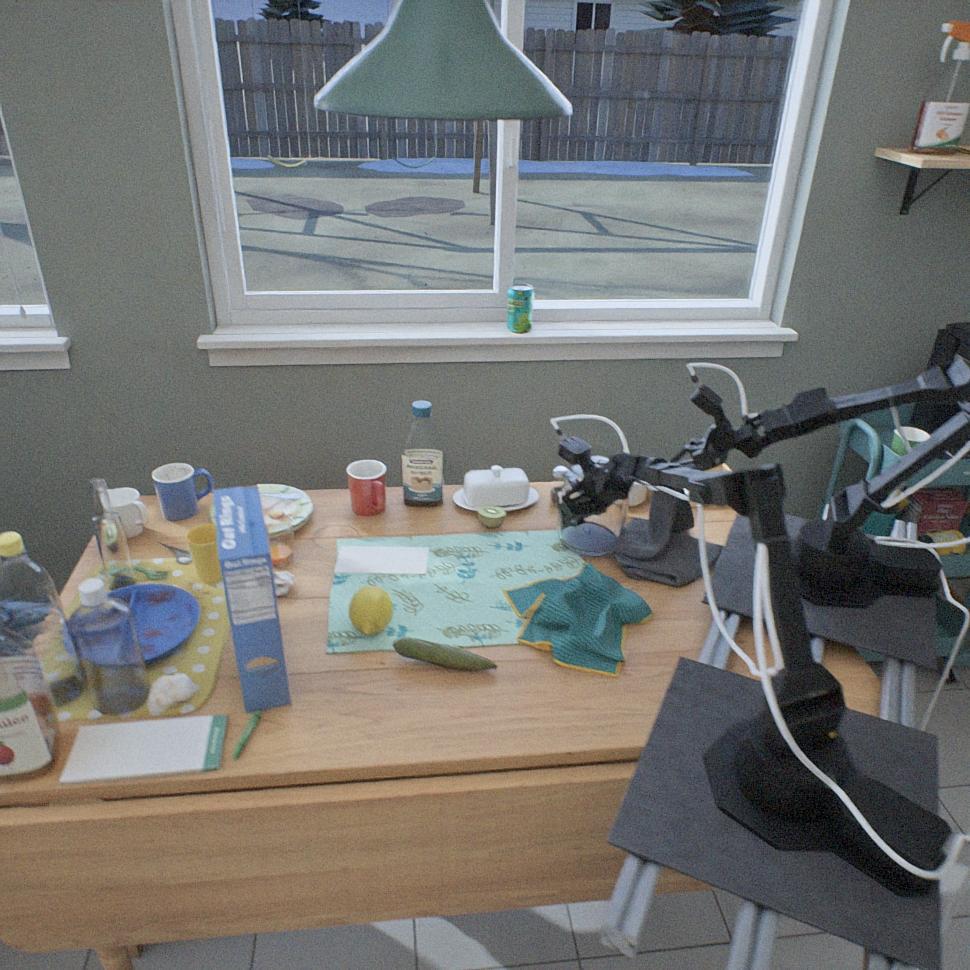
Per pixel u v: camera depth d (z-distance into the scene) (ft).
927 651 4.303
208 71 5.844
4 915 3.812
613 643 4.492
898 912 3.001
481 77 3.134
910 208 6.726
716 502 3.420
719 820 3.338
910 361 7.467
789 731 3.218
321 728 3.917
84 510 7.235
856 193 6.608
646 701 4.137
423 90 3.084
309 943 5.462
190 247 6.206
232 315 6.744
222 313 6.726
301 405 6.974
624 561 5.095
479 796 3.776
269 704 4.004
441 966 5.354
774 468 3.372
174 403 6.827
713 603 3.898
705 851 3.209
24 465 6.948
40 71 5.502
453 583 4.954
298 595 4.824
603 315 7.134
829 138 6.359
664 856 3.185
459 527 5.531
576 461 4.697
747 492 3.334
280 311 6.778
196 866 3.793
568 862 4.115
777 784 3.270
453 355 6.866
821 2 6.071
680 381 7.290
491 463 7.488
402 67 3.141
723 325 7.137
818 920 2.966
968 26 5.715
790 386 7.451
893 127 6.373
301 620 4.623
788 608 3.302
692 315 7.233
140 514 5.313
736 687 4.027
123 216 6.036
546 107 3.244
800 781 3.218
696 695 3.970
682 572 4.988
